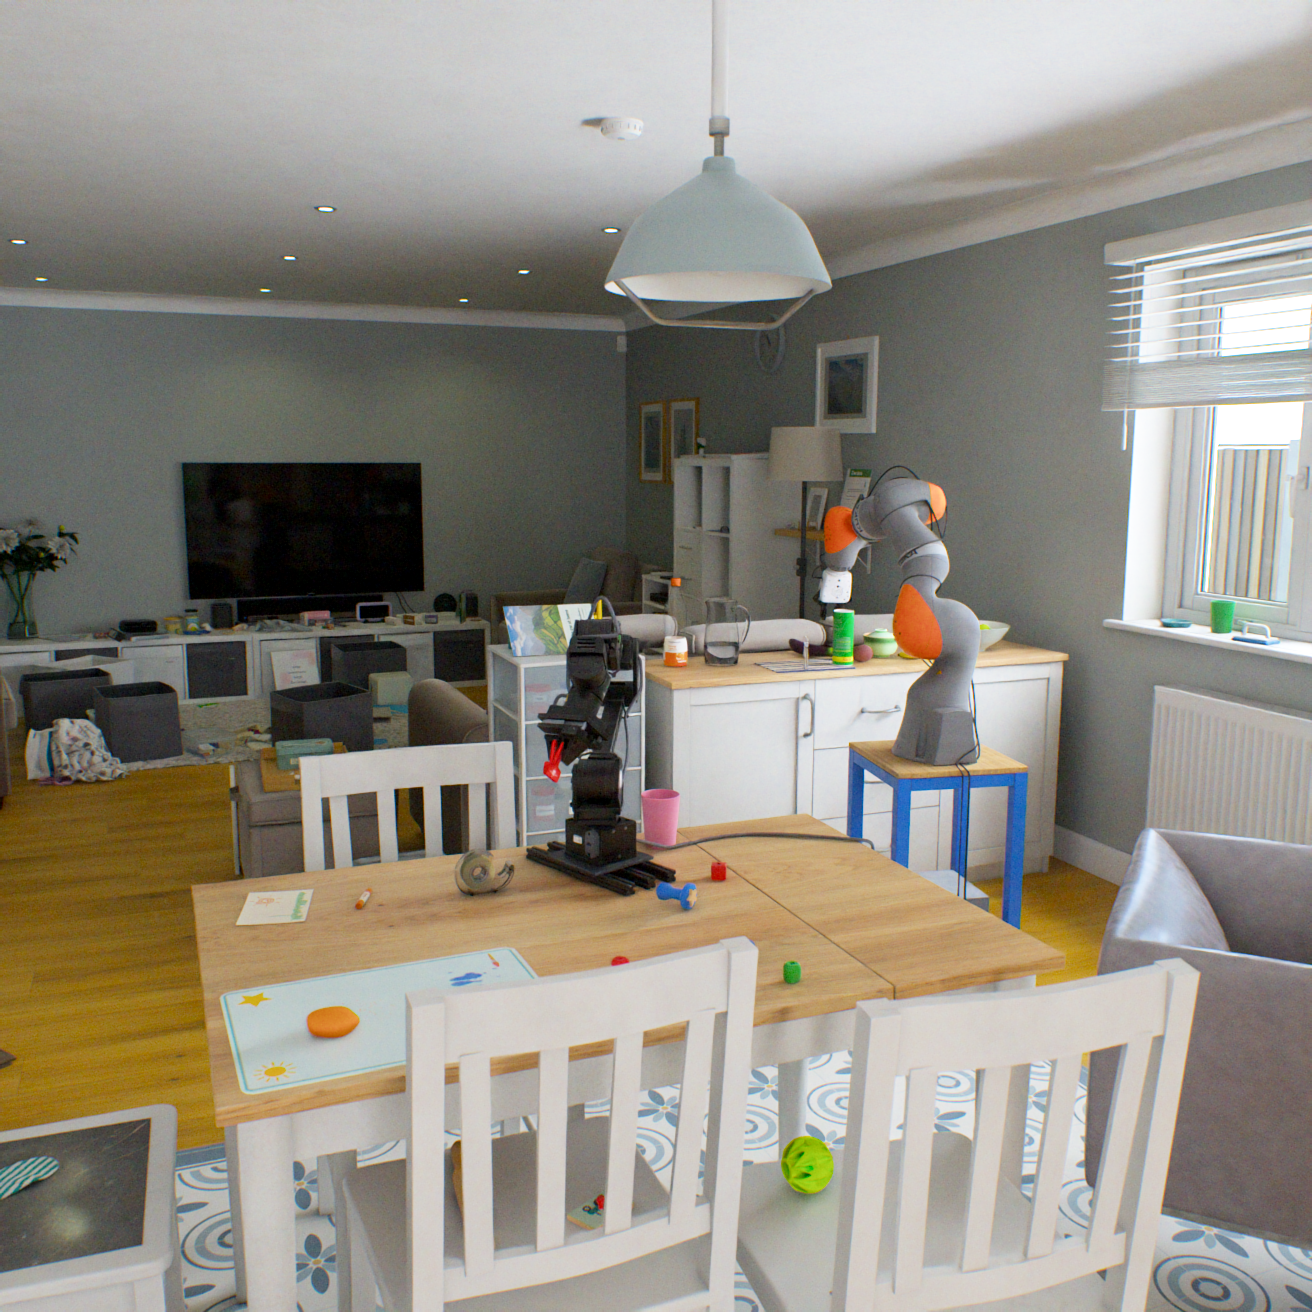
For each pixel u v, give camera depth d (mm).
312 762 2332
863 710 4069
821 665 4082
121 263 6122
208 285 6919
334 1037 1577
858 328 5763
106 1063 3068
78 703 6399
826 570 4108
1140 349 4152
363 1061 1523
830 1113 2844
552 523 8517
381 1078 1486
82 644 7140
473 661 8029
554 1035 1361
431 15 2636
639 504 8456
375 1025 1618
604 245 5542
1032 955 1858
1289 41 2782
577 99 3257
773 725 3968
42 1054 3112
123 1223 1683
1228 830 3745
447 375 8106
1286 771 3549
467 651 8003
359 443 7959
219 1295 2223
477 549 8346
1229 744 3728
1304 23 2666
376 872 2215
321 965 1813
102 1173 1800
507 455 8331
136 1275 1597
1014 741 4339
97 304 7278
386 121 3480
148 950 3764
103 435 7397
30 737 5674
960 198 4498
